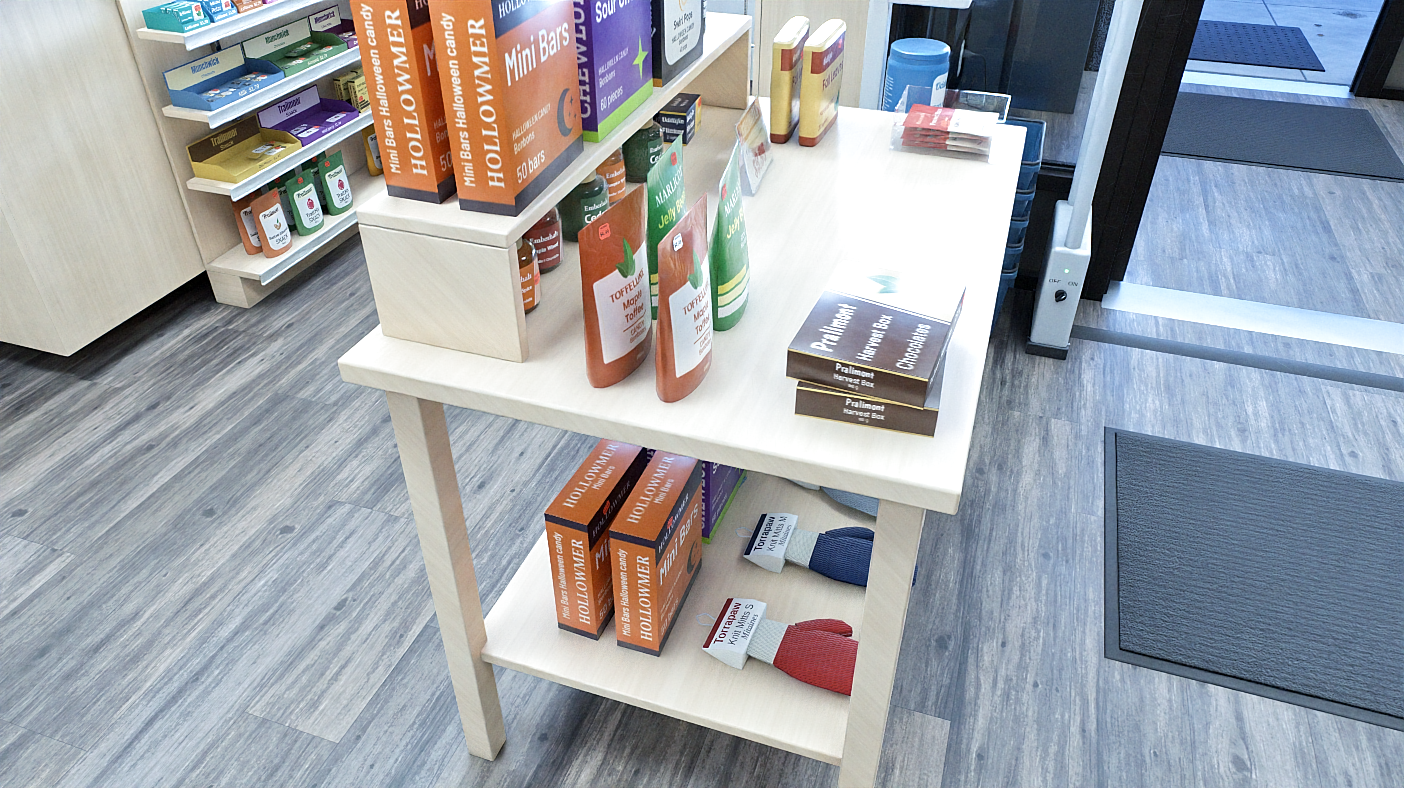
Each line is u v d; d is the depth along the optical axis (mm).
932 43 1817
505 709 1588
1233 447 2149
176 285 2531
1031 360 2434
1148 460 2100
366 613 1756
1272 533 1914
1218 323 2577
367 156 3042
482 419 2233
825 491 1643
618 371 1019
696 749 1527
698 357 999
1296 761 1510
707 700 1317
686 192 1431
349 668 1656
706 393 1013
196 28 2241
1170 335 2531
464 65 916
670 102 1591
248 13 2363
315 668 1656
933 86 1798
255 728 1559
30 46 2043
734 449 945
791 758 1514
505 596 1471
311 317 2605
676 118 1558
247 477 2065
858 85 2632
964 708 1590
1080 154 2406
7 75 2009
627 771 1496
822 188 1443
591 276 943
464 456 2123
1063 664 1662
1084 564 1856
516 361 1059
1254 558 1857
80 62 2158
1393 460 2112
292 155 2600
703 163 1521
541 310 1152
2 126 2019
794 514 1620
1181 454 2116
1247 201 3214
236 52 2511
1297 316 2600
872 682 1114
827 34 1526
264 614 1754
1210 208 3170
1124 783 1479
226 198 2619
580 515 1283
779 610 1449
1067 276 2315
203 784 1478
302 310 2636
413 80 948
